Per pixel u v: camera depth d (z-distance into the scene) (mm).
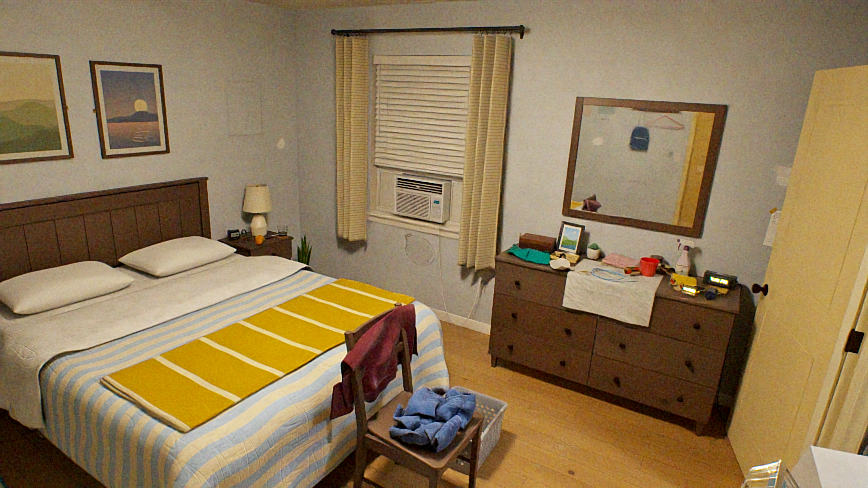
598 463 2641
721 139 2881
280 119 4409
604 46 3095
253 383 2044
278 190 4548
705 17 2786
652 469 2613
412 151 4062
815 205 2197
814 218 2191
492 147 3467
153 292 2837
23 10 2712
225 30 3787
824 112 2217
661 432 2913
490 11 3417
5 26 2659
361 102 4009
